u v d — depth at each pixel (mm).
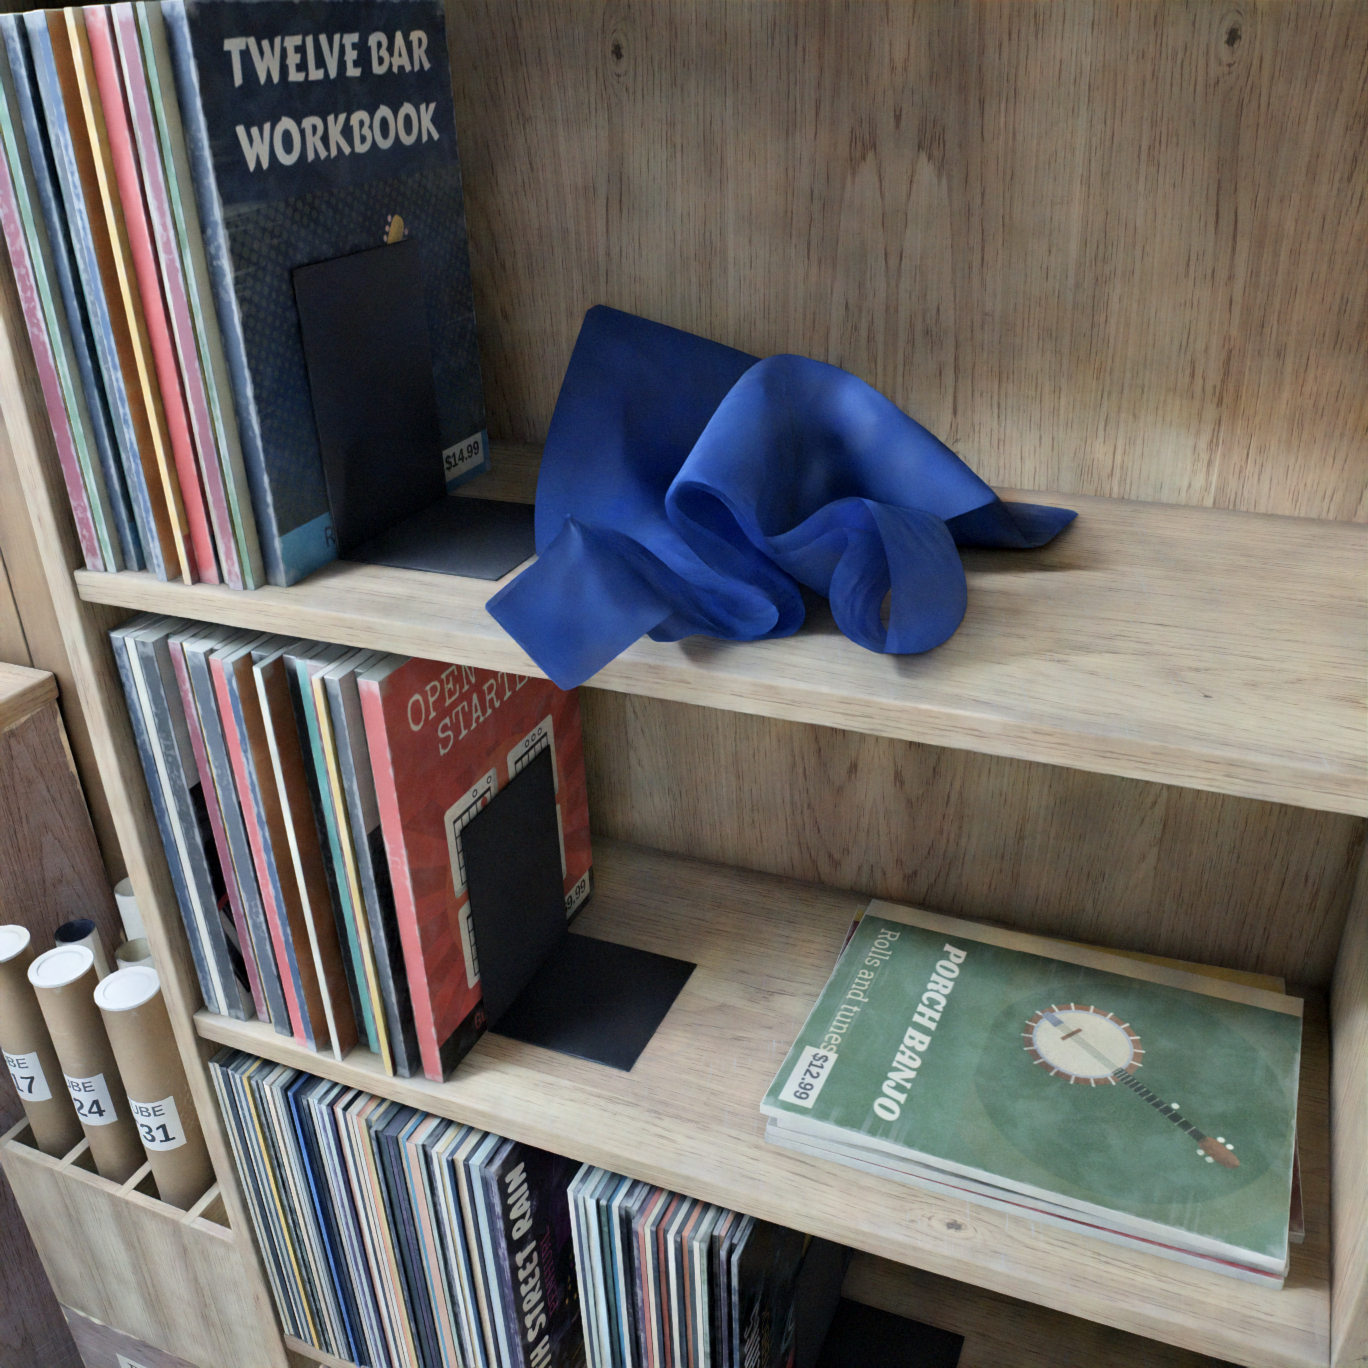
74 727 1381
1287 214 717
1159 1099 786
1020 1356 1054
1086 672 607
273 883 832
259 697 760
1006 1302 1100
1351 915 864
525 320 940
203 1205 1200
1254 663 609
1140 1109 779
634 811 1101
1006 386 822
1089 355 794
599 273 901
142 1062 1136
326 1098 920
